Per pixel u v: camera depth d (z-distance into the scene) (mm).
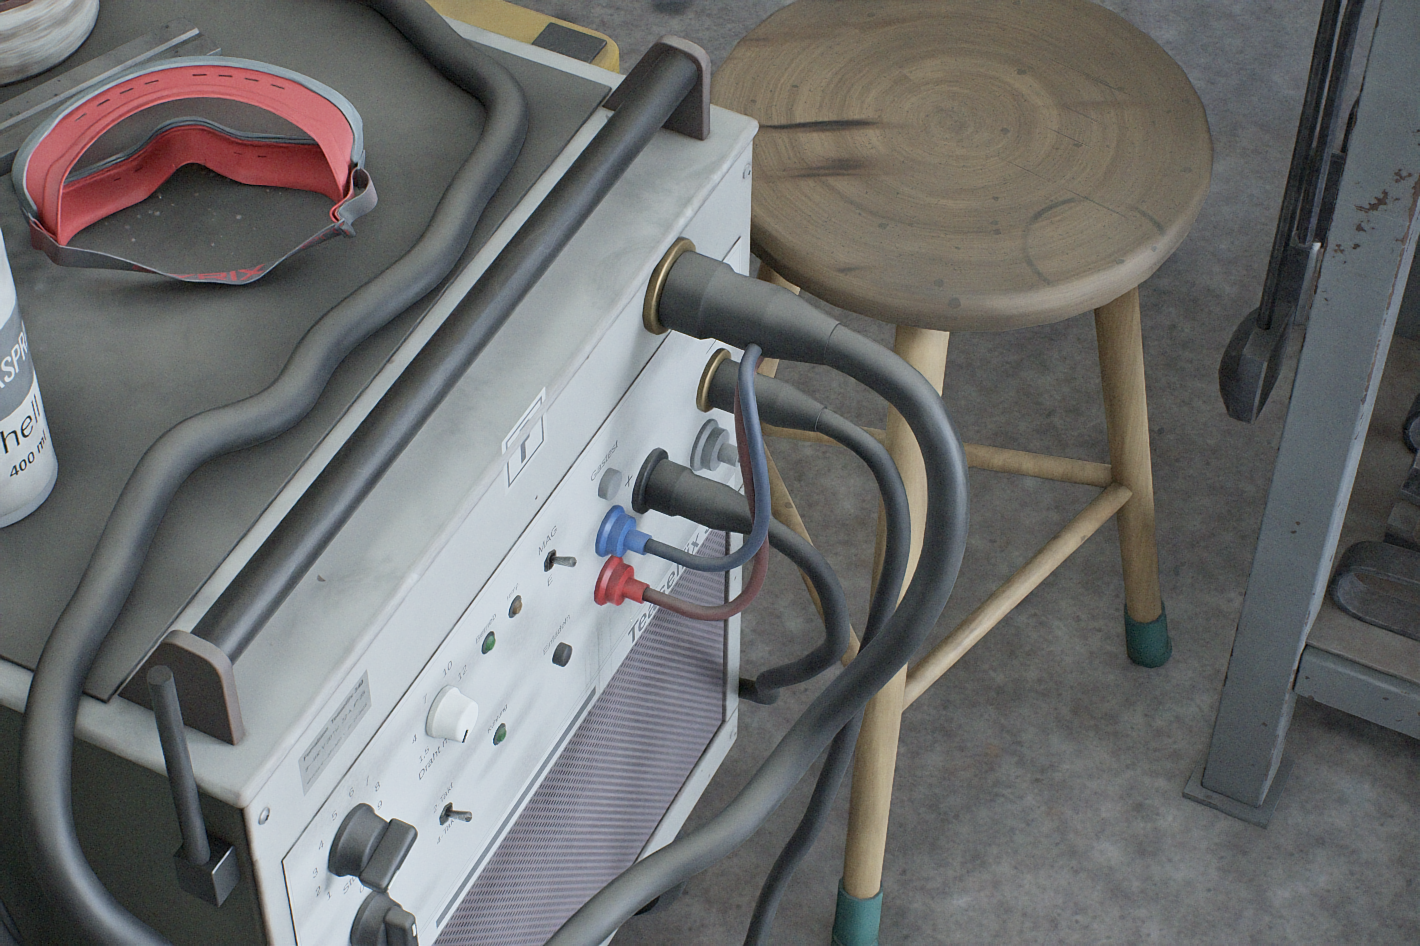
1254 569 1804
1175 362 2277
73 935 1301
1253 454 2208
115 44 1448
